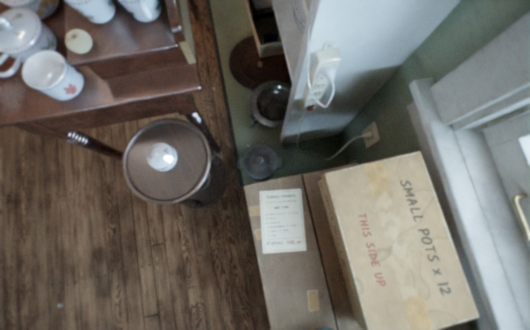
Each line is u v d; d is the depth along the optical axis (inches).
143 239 48.61
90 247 48.11
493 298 20.31
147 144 28.16
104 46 20.04
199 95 54.77
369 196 22.44
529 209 20.34
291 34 32.20
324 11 18.11
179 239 48.75
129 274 47.30
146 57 21.69
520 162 20.33
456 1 19.90
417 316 20.55
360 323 22.83
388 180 22.76
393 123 32.40
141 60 21.92
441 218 22.17
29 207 49.37
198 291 46.96
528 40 15.23
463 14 19.95
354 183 22.65
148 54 20.54
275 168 46.12
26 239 48.17
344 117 42.69
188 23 23.49
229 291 47.07
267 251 25.35
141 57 21.56
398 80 29.66
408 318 20.51
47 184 50.33
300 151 51.34
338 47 22.76
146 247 48.33
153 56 21.75
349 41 22.21
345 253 21.85
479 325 23.68
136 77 23.44
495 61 17.41
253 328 45.89
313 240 25.69
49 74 22.84
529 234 19.65
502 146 21.53
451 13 20.98
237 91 54.27
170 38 20.29
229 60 54.54
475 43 19.44
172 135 28.42
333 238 25.77
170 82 23.40
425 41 24.37
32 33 21.52
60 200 49.76
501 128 21.32
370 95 35.47
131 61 21.78
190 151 28.09
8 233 48.32
